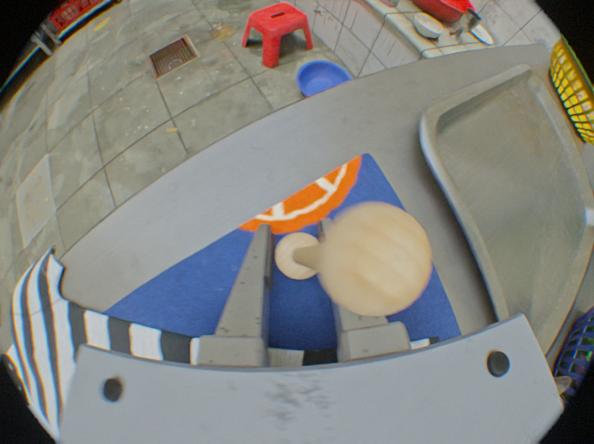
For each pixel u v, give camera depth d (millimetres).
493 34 630
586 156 195
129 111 892
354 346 63
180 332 117
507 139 161
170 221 128
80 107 868
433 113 130
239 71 958
